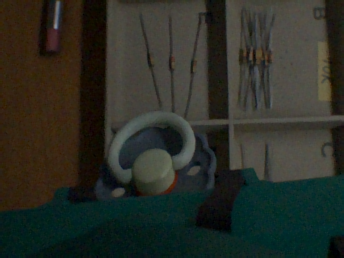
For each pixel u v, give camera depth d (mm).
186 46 349
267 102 339
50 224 182
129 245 89
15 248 169
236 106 340
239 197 187
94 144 346
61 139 348
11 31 364
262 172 332
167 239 91
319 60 341
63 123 350
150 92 345
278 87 340
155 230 94
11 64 360
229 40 333
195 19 352
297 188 189
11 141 350
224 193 163
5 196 344
